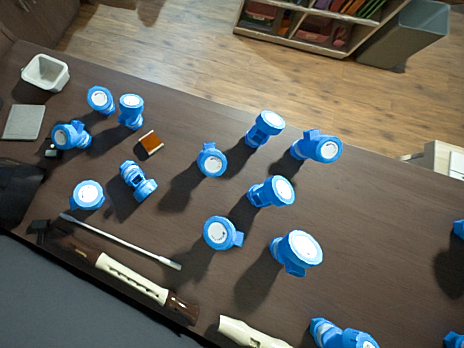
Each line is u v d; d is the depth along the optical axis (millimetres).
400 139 1253
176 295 348
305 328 334
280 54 1510
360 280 349
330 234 373
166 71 1539
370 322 330
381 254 358
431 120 1275
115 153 454
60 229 396
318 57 1478
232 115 462
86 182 359
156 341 308
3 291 277
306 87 1410
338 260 360
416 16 1258
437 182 387
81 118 489
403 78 1377
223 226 316
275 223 386
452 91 1323
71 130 388
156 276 373
